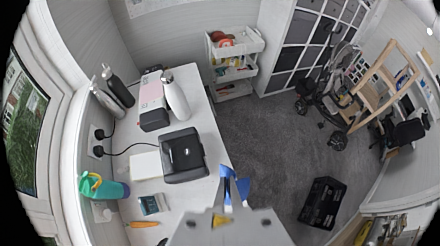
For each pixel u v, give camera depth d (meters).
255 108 1.501
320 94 1.141
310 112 1.522
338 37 1.050
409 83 0.398
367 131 1.409
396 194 0.393
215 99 1.417
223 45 0.937
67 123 0.258
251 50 0.947
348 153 1.230
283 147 1.275
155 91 0.540
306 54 1.177
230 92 1.440
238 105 1.509
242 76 1.176
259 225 0.054
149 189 0.396
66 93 0.284
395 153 0.930
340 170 1.122
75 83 0.324
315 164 1.176
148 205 0.301
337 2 0.641
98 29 0.405
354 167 1.124
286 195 1.019
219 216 0.064
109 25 0.520
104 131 0.443
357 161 1.163
